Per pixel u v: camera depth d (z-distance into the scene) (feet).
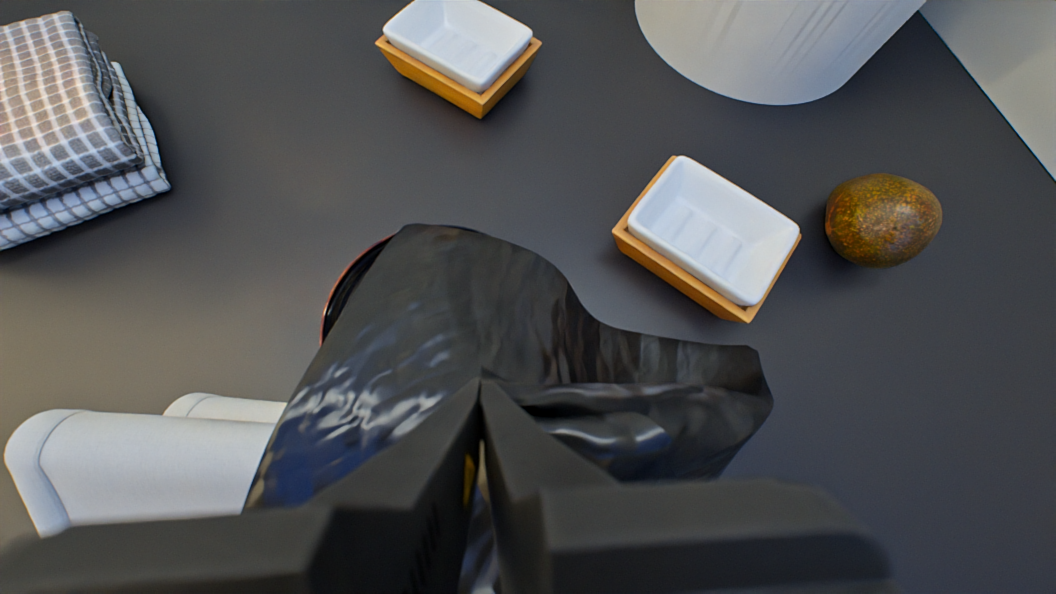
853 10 1.135
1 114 0.972
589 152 1.326
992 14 1.483
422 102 1.357
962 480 1.030
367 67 1.396
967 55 1.572
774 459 1.019
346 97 1.344
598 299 1.144
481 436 0.322
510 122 1.350
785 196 1.313
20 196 0.970
